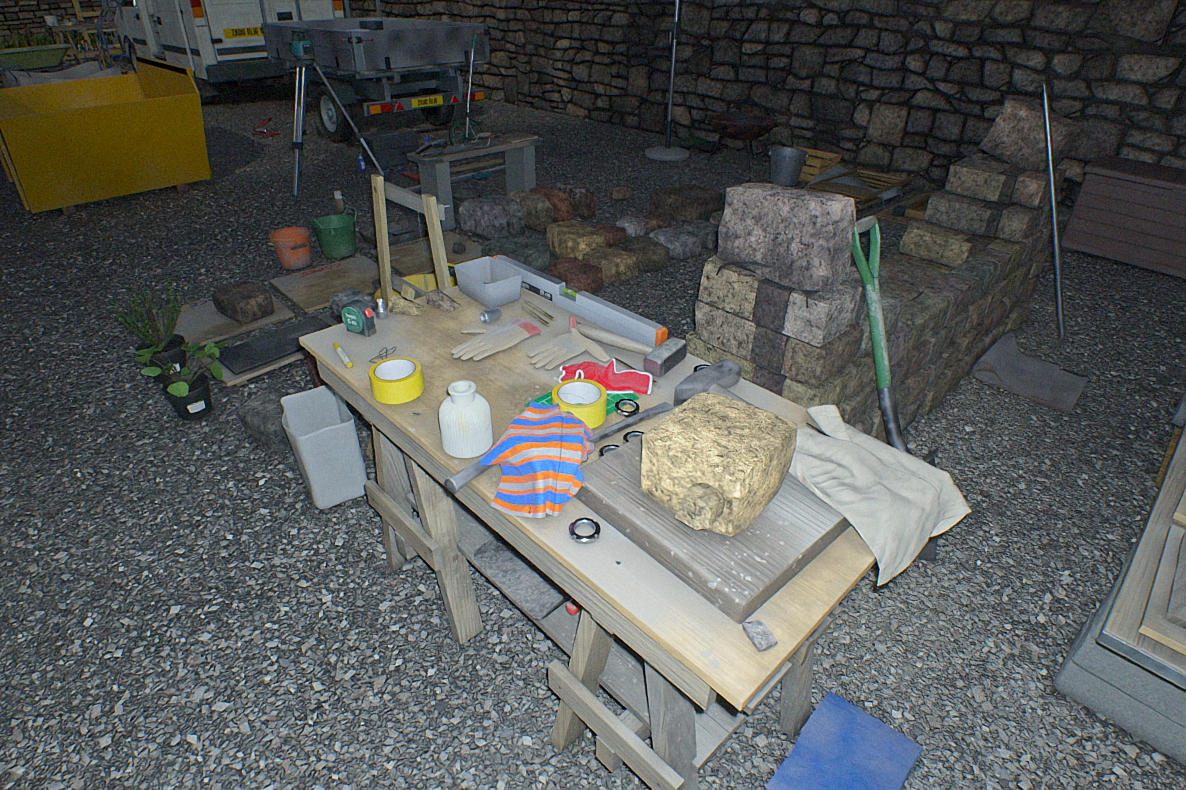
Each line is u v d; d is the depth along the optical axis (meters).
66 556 1.880
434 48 6.014
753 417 0.970
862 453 1.107
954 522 1.141
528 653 1.649
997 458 2.335
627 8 6.788
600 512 0.999
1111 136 4.261
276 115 7.938
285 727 1.470
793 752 1.408
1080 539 1.988
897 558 0.986
